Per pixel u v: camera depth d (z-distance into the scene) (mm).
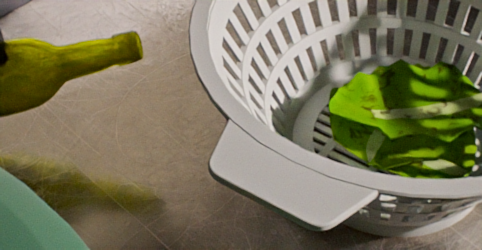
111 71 645
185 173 568
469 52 582
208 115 607
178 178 564
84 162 577
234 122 437
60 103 620
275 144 424
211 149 583
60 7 707
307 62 587
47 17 697
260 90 541
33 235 200
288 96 574
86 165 575
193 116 607
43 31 684
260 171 412
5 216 203
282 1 570
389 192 400
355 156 549
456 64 641
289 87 574
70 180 565
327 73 598
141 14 695
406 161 507
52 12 702
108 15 696
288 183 406
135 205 548
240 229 532
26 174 570
